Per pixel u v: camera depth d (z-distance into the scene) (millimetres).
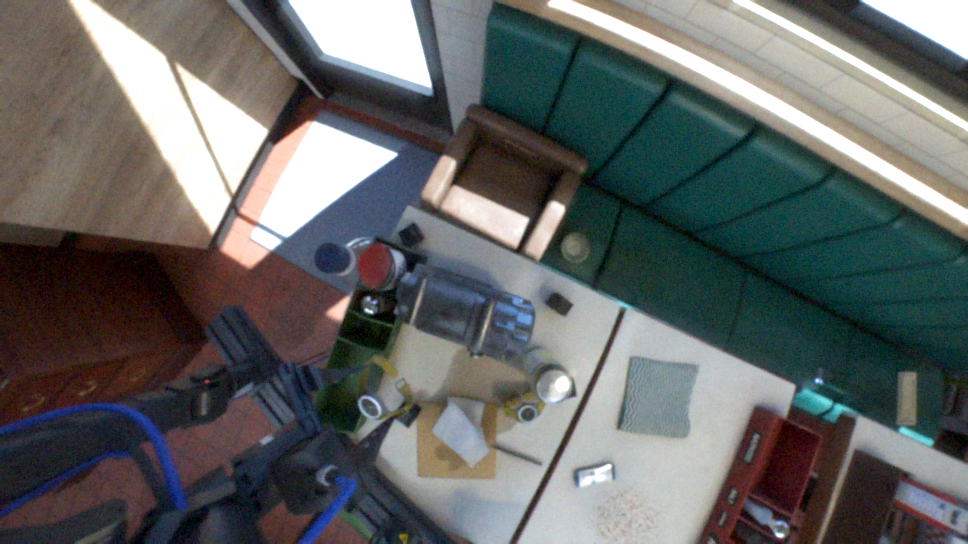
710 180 542
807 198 457
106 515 107
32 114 526
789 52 343
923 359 964
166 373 1088
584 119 567
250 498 151
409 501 435
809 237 531
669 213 723
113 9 578
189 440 1134
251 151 1179
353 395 460
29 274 752
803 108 374
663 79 424
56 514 1071
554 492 443
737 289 772
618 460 450
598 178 744
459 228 501
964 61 272
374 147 1305
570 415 461
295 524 1092
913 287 495
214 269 1240
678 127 474
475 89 809
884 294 555
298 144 1319
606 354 476
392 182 1282
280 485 145
